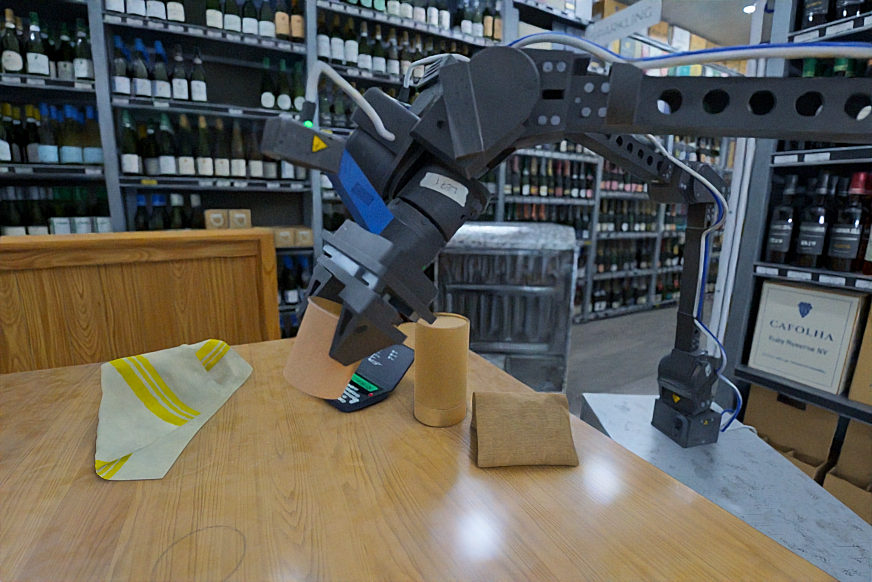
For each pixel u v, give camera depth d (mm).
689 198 622
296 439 510
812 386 1238
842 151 1096
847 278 1114
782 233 1276
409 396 634
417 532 366
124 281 1279
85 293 1221
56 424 520
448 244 2014
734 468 705
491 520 382
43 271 1149
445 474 449
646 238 4249
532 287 2046
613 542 356
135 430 504
